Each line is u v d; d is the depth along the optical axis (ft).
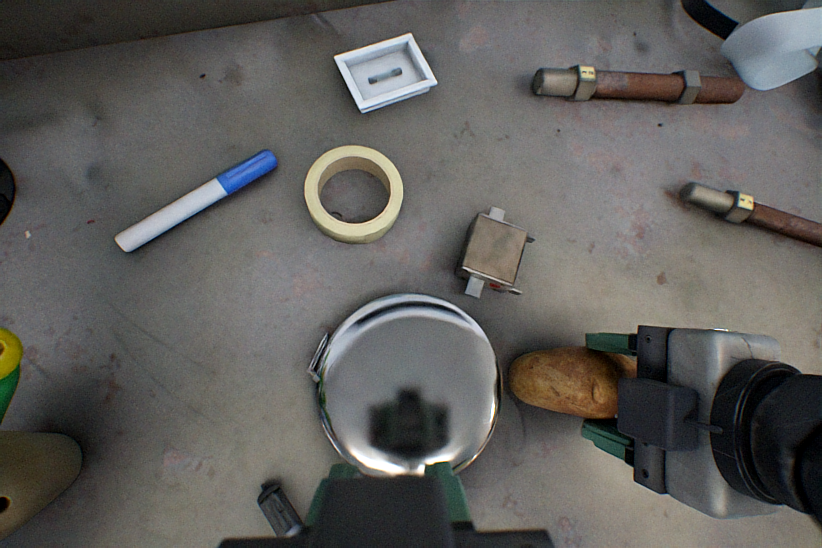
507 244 1.159
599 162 1.374
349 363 1.061
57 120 1.187
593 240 1.302
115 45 1.265
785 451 0.610
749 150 1.462
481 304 1.207
